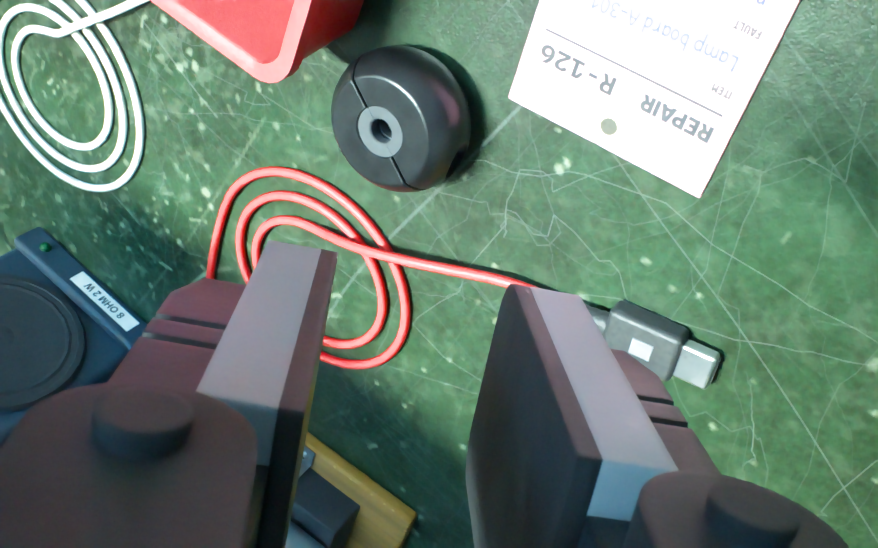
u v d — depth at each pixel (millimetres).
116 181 341
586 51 218
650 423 63
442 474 320
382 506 337
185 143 313
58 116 346
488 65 236
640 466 57
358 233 288
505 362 85
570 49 220
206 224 327
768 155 207
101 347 367
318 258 83
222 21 236
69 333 362
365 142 244
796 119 200
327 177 285
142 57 306
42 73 340
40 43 332
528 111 236
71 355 356
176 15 238
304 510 336
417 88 229
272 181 299
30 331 356
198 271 342
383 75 230
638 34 209
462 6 232
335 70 264
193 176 319
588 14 214
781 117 202
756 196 213
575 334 78
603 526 57
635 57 212
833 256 209
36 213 386
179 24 289
